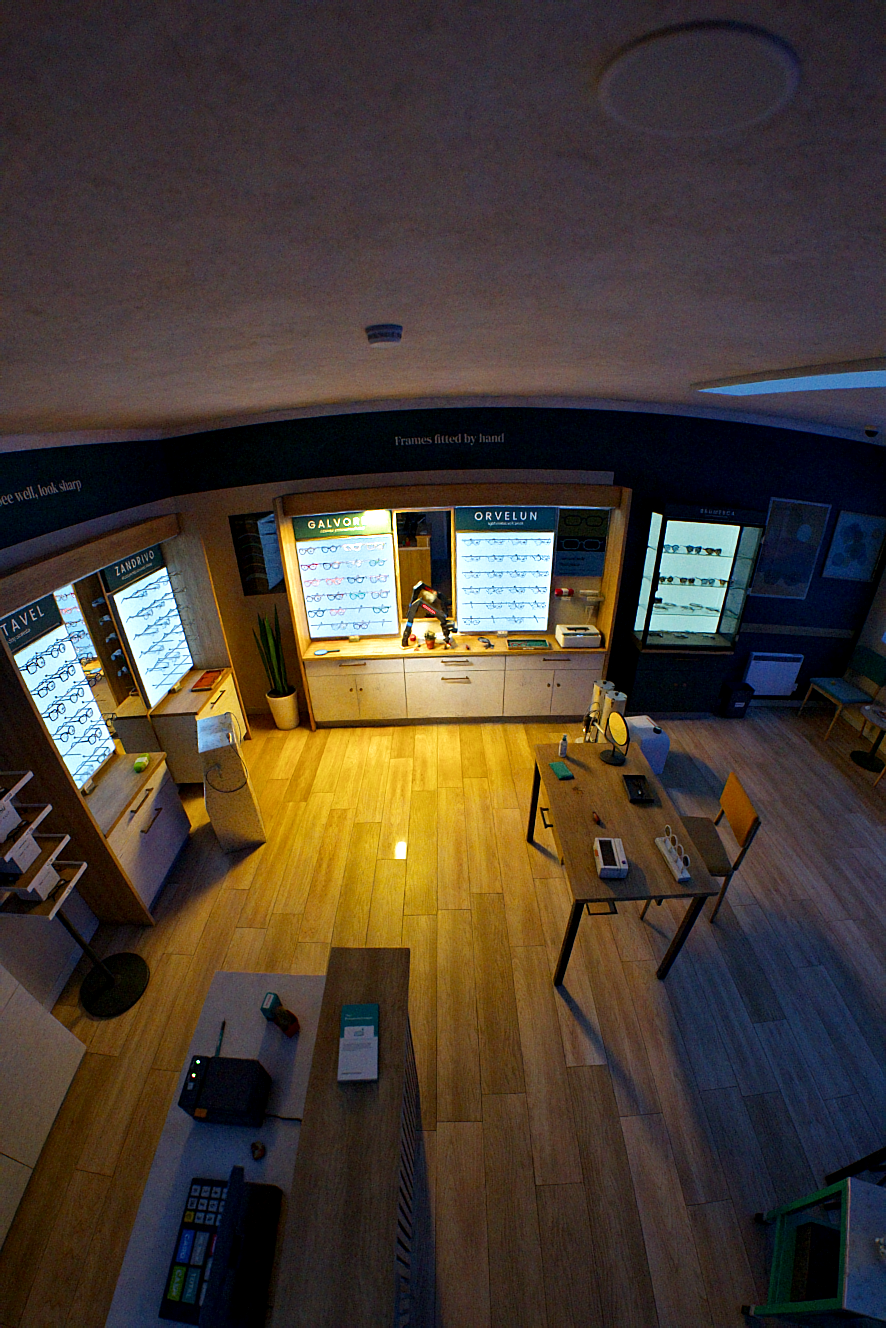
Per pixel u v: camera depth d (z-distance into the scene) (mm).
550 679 4287
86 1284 1393
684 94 268
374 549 3943
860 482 3386
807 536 3719
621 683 4652
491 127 349
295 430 3418
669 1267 1438
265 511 3798
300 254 660
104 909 2775
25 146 270
